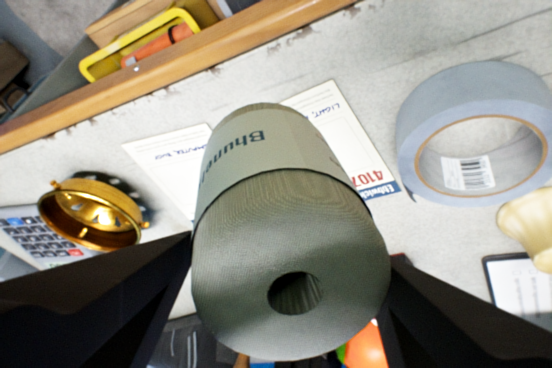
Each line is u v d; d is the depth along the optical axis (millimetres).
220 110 373
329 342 97
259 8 324
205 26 709
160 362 694
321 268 87
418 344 94
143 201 492
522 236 394
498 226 426
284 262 86
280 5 306
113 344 89
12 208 532
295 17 300
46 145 444
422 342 83
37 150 452
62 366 62
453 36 294
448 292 87
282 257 85
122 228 503
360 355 523
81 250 566
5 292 67
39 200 440
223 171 103
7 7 1400
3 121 1273
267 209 81
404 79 323
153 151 422
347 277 89
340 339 97
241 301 89
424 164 350
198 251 87
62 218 489
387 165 392
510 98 273
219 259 84
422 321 84
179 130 395
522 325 74
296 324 93
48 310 56
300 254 85
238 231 82
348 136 369
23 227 546
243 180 94
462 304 81
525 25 283
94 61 748
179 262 108
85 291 71
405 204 428
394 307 98
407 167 328
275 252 84
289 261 86
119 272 81
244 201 85
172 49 365
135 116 394
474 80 291
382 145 375
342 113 352
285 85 343
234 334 92
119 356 87
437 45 300
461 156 371
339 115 354
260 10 320
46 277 75
